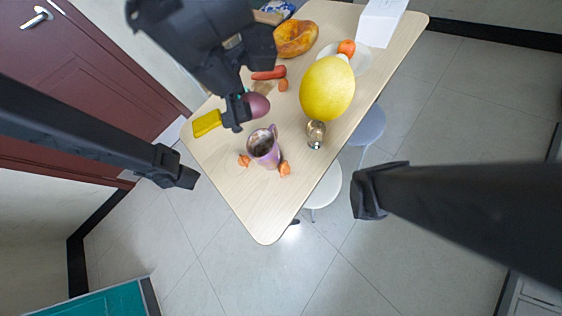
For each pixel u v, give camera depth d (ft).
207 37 0.443
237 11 0.407
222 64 0.596
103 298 2.676
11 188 3.042
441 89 3.781
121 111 3.712
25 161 3.006
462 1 3.899
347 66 0.973
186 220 3.928
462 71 3.850
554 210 0.170
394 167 0.601
